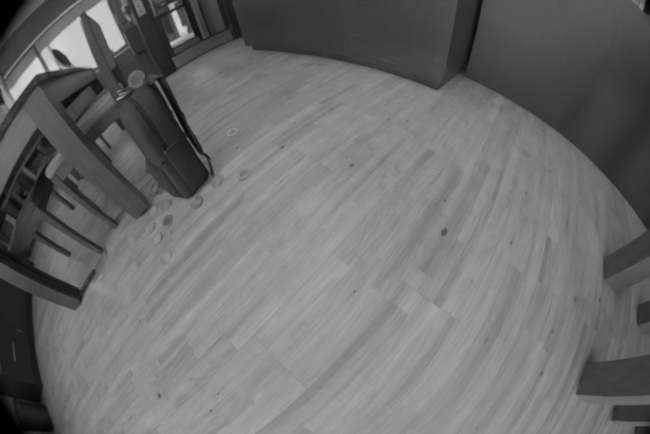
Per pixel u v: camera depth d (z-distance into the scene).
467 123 0.814
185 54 1.857
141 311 0.493
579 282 0.415
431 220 0.591
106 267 0.579
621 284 0.290
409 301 0.488
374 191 0.654
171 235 0.632
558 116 0.743
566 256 0.472
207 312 0.499
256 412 0.364
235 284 0.538
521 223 0.556
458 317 0.452
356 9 0.793
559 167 0.670
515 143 0.747
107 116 0.427
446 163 0.696
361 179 0.681
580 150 0.727
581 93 0.520
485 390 0.341
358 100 0.924
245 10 1.176
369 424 0.343
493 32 0.704
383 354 0.431
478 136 0.768
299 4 0.929
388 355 0.428
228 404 0.370
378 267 0.538
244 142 0.832
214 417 0.346
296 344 0.456
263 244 0.593
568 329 0.354
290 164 0.738
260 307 0.505
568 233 0.510
